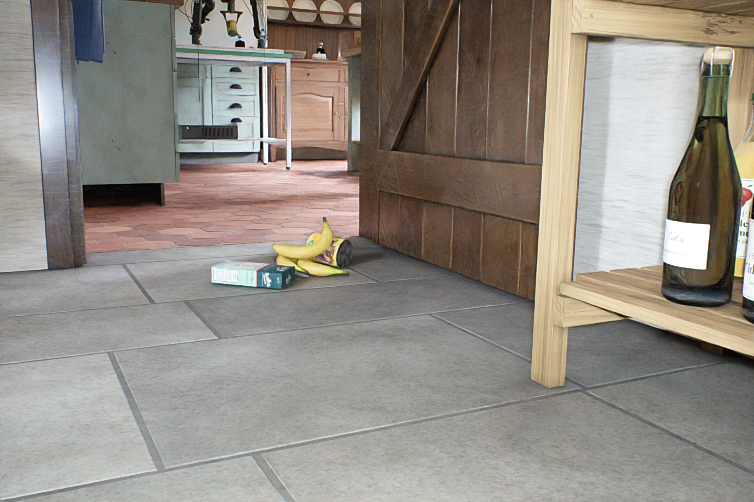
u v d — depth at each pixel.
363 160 2.383
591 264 1.551
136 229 2.533
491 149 1.656
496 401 1.021
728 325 0.832
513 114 1.571
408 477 0.799
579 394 1.053
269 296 1.606
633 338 1.330
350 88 5.467
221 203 3.343
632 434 0.919
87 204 3.231
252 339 1.290
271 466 0.820
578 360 1.202
